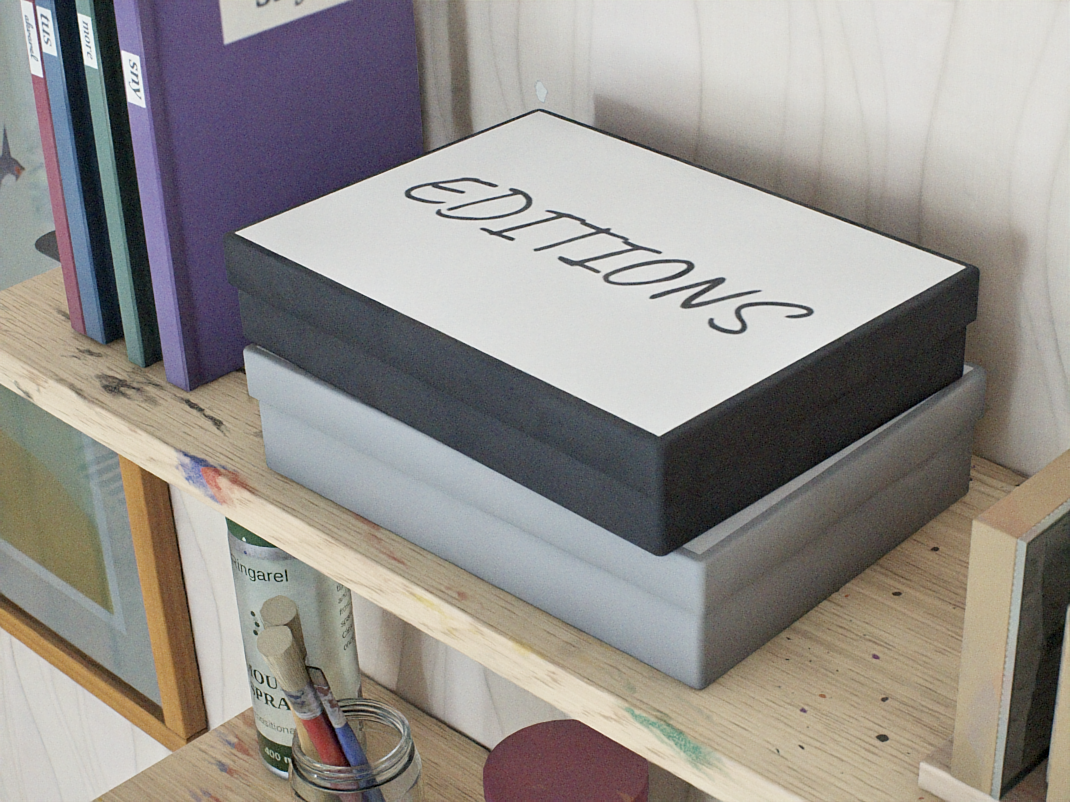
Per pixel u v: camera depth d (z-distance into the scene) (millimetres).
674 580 708
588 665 744
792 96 854
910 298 754
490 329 745
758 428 707
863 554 781
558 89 952
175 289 900
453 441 762
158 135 865
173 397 923
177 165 878
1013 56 767
